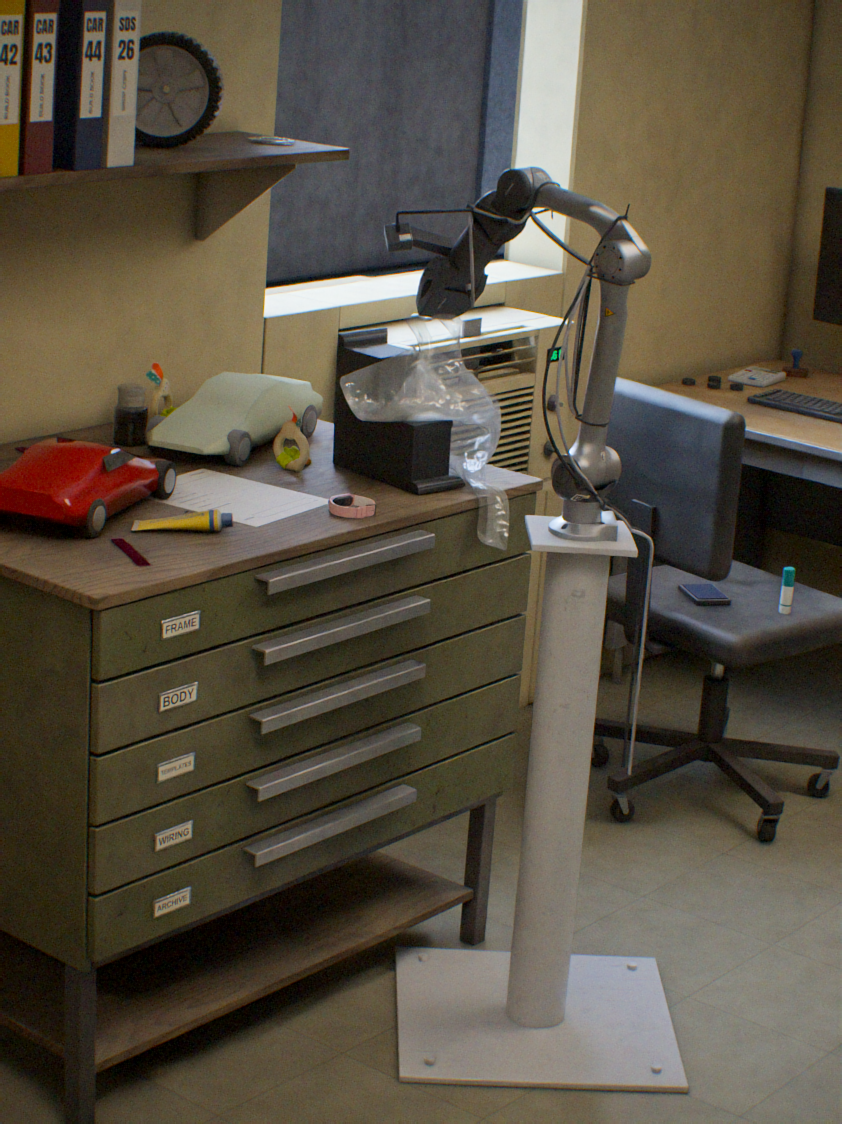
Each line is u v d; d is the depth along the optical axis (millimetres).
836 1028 4040
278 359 4551
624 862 4696
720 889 4595
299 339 4586
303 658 3634
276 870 3705
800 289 6059
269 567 3518
